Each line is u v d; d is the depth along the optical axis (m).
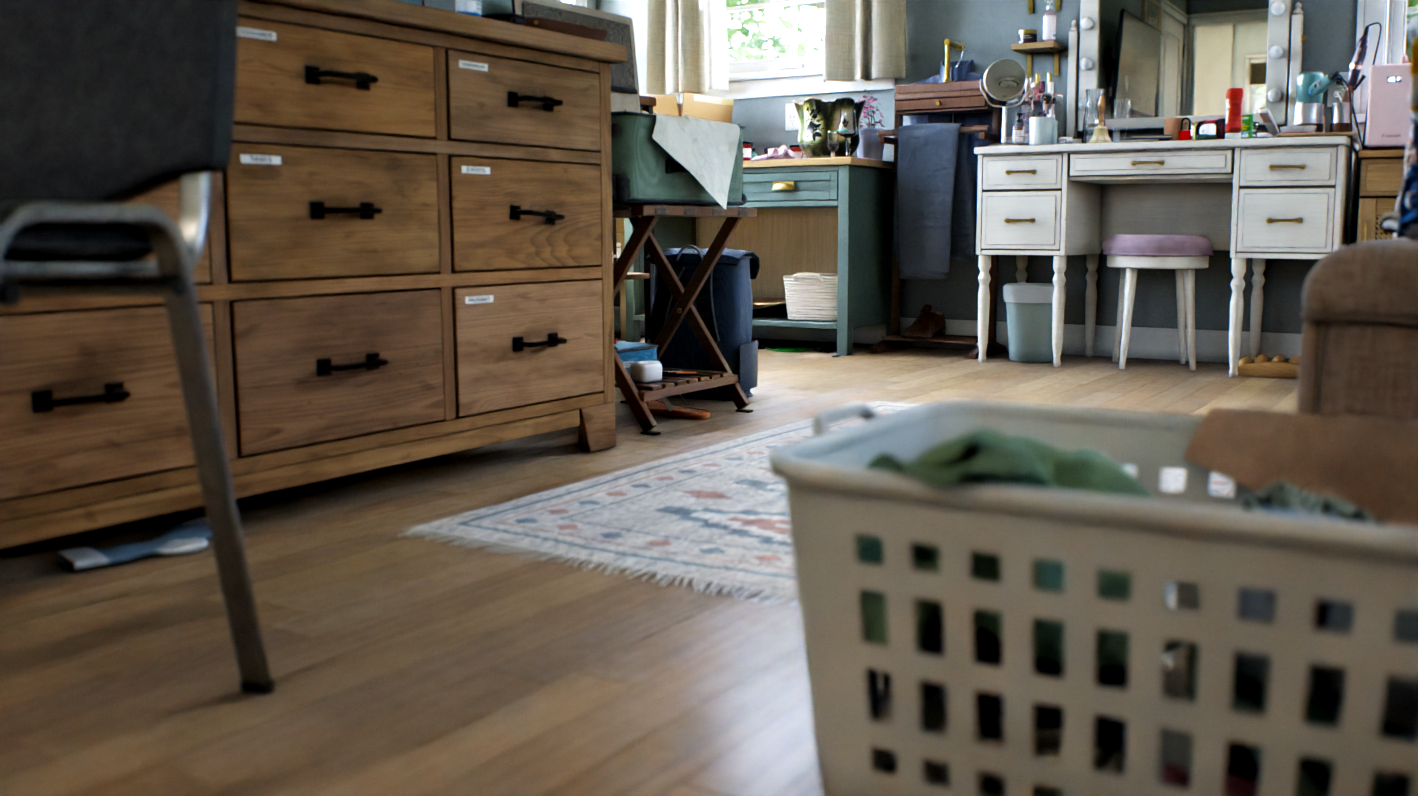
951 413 1.262
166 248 1.100
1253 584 0.773
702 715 1.203
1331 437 1.076
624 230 5.317
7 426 1.576
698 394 3.468
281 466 1.962
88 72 1.236
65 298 1.634
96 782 1.045
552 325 2.494
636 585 1.648
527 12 2.908
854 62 4.959
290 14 1.905
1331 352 1.284
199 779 1.055
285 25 1.896
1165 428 1.172
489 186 2.309
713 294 3.417
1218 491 2.193
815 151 4.705
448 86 2.204
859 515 0.919
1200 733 0.814
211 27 1.186
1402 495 1.045
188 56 1.189
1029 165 4.209
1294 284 4.237
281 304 1.931
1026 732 0.884
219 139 1.196
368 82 2.022
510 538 1.878
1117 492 0.959
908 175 4.597
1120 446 1.196
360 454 2.098
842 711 0.967
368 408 2.099
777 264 5.301
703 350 3.449
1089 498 0.812
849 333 4.648
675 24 5.336
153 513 1.772
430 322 2.207
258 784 1.046
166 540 1.836
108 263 1.074
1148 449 1.181
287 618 1.505
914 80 4.903
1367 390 1.267
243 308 1.872
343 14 1.985
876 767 1.030
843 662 0.956
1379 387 1.260
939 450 0.886
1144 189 4.439
